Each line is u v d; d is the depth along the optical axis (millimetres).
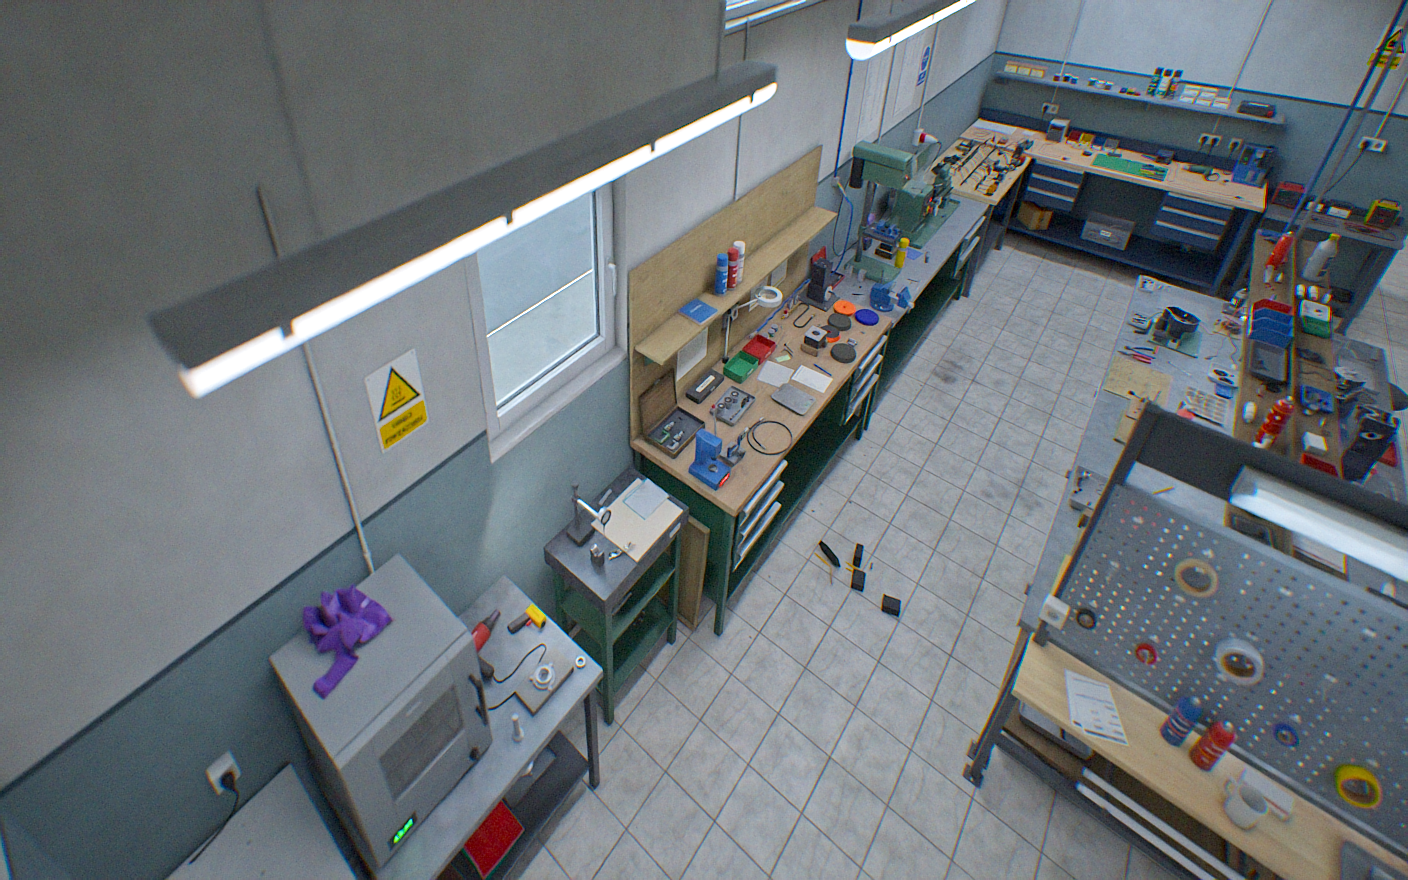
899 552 4124
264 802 2286
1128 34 6363
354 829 2265
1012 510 4361
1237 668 2129
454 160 2143
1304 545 2380
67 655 1695
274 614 2151
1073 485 3255
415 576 2319
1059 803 3043
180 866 2148
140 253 1539
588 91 2519
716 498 3243
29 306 1412
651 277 3198
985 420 5034
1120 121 6650
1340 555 2346
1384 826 2015
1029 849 2907
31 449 1496
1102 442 3484
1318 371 3138
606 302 3130
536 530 3178
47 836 1805
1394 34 5245
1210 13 5930
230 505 1912
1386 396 3731
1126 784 2889
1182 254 6522
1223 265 5950
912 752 3222
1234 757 2297
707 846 2937
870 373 4331
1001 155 6668
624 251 3041
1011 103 7249
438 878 2687
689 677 3536
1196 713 2234
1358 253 5849
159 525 1771
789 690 3470
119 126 1434
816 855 2903
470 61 2072
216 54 1532
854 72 4403
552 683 2610
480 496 2775
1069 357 5620
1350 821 2142
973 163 6514
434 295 2254
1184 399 3713
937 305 5921
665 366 3579
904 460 4729
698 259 3494
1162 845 2328
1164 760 2292
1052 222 7101
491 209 1168
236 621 2048
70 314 1472
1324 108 5669
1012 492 4480
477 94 2131
